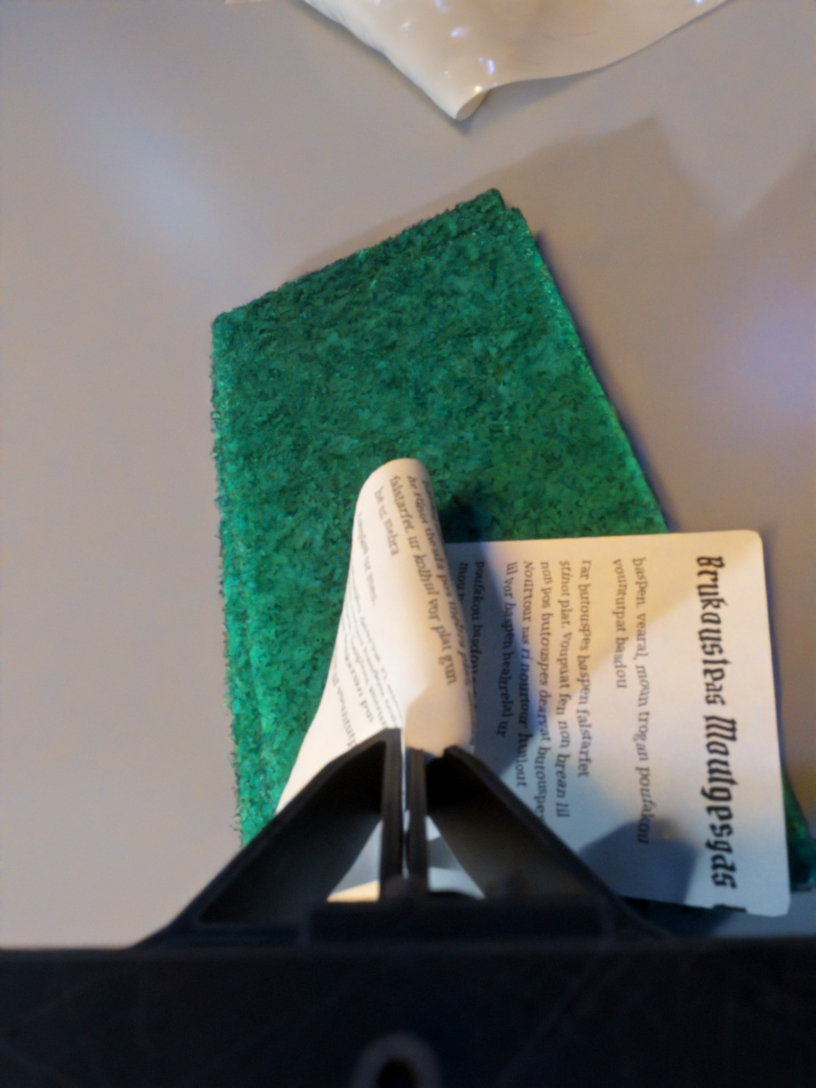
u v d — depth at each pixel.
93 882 0.192
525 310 0.186
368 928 0.051
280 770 0.164
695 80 0.215
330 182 0.261
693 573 0.144
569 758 0.140
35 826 0.206
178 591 0.218
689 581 0.144
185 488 0.232
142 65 0.346
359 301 0.209
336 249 0.247
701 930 0.138
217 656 0.204
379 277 0.218
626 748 0.137
